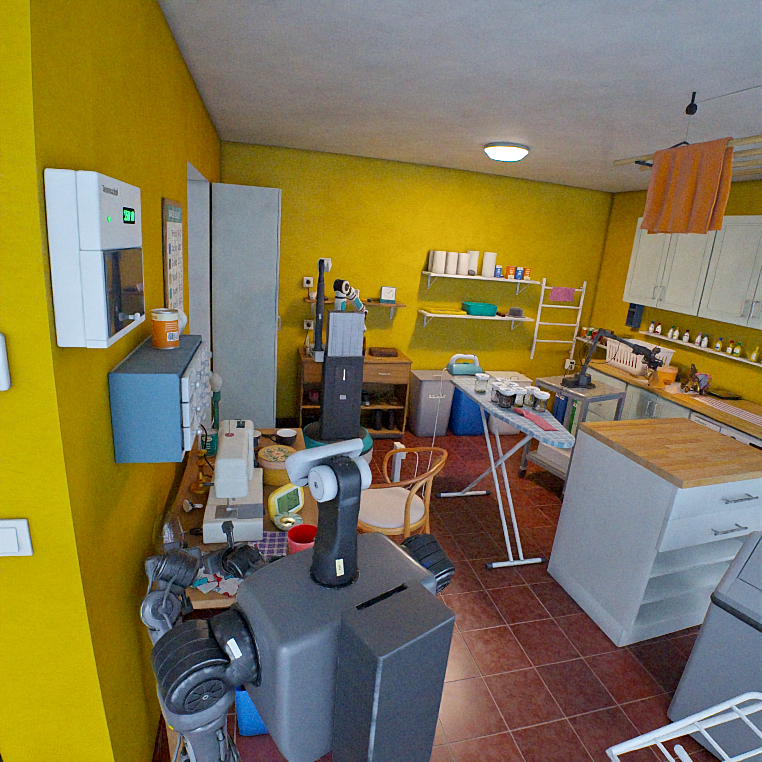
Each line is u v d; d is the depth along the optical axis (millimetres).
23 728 984
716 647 1626
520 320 4495
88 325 809
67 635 945
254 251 3270
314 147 3739
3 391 786
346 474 681
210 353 1517
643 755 1650
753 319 2936
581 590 2417
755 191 3206
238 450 1535
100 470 1046
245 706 1573
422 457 4059
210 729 663
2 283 740
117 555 1165
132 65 1195
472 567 2683
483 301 4631
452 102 2283
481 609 2362
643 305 4252
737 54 1406
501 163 3738
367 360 4059
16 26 646
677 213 1617
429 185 4188
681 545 1995
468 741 1682
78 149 872
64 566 901
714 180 1475
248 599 685
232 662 642
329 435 3596
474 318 4659
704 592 2375
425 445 4311
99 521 1035
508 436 4685
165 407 1146
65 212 751
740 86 1651
